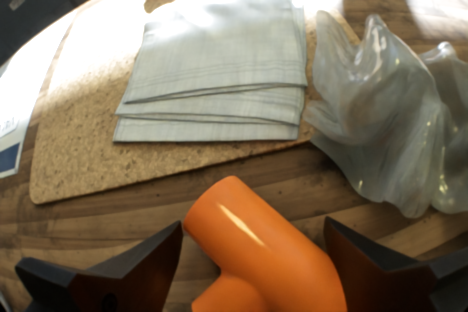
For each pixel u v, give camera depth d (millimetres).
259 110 162
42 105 237
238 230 106
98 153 182
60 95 227
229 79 174
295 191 148
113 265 74
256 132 159
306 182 149
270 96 165
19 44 1902
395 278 55
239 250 103
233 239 105
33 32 1860
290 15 193
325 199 143
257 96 167
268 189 152
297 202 145
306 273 94
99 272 68
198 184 161
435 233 116
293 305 89
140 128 177
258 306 97
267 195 151
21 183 197
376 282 65
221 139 161
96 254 153
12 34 1726
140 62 201
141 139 173
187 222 116
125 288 68
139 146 177
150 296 82
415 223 123
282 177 153
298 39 182
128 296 68
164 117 175
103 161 178
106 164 176
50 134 206
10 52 1929
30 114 237
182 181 164
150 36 213
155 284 87
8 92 286
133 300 71
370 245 80
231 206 112
